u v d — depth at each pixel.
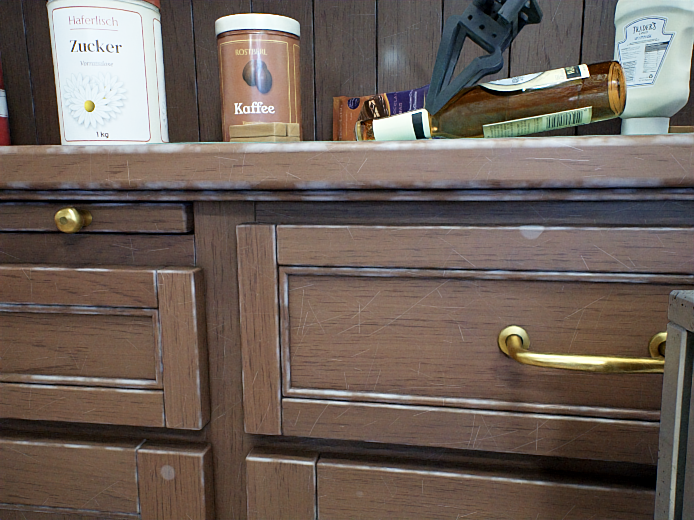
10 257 0.476
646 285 0.380
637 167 0.352
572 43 0.803
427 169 0.373
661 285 0.379
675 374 0.289
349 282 0.415
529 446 0.404
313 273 0.414
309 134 0.886
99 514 0.477
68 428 0.493
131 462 0.462
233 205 0.436
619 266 0.375
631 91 0.574
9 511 0.498
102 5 0.516
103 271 0.440
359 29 0.848
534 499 0.410
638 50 0.567
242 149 0.393
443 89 0.538
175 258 0.451
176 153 0.401
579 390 0.399
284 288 0.419
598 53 0.799
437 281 0.404
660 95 0.553
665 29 0.547
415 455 0.443
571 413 0.398
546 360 0.358
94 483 0.471
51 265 0.457
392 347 0.417
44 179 0.421
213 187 0.403
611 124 0.811
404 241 0.396
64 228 0.428
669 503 0.297
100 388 0.458
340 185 0.386
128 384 0.454
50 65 0.940
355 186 0.385
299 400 0.430
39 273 0.449
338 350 0.424
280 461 0.440
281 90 0.670
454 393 0.414
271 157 0.390
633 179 0.354
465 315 0.404
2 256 0.477
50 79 0.944
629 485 0.404
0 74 0.882
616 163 0.354
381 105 0.734
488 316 0.401
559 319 0.393
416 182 0.377
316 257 0.409
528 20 0.526
